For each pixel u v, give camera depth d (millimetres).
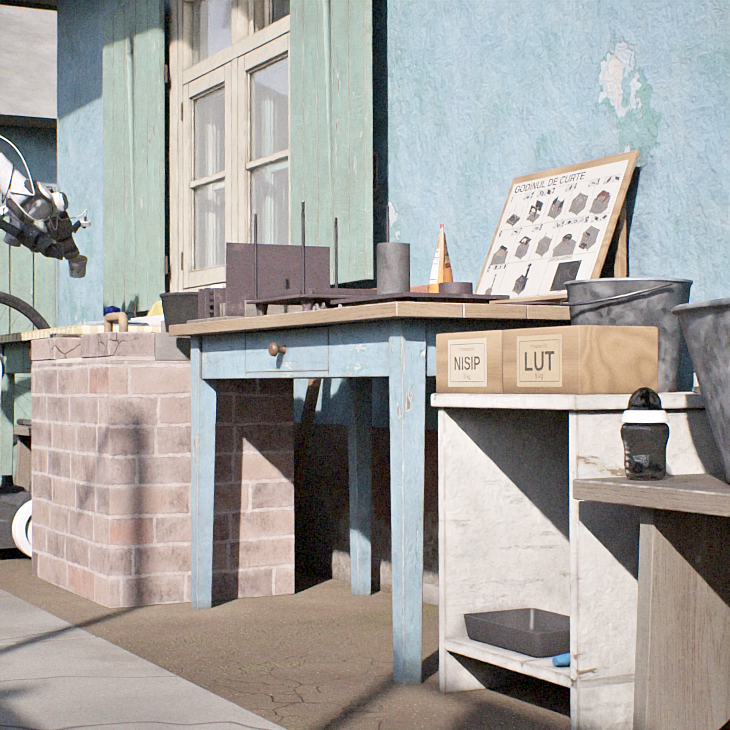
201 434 3690
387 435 3970
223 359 3563
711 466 2448
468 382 2606
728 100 2782
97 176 6255
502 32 3475
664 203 2950
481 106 3556
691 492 2018
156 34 5349
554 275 3053
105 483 3736
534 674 2422
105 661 2988
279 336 3274
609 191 2999
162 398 3780
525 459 2764
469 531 2704
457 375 2639
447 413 2685
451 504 2686
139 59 5481
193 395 3712
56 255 5172
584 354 2320
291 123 4317
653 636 2139
